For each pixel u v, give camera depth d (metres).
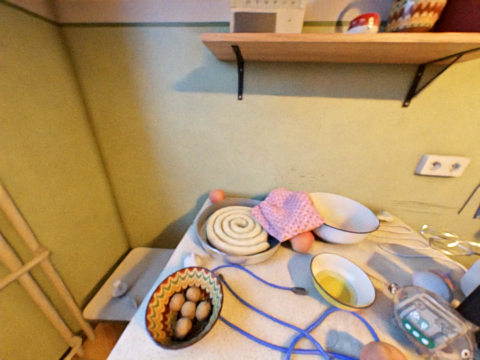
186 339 0.302
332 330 0.339
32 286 0.585
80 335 0.828
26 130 0.573
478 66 0.525
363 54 0.476
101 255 0.911
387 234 0.623
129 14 0.591
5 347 0.572
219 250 0.494
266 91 0.632
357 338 0.329
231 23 0.466
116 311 0.603
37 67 0.586
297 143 0.696
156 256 0.830
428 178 0.683
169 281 0.364
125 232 1.065
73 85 0.701
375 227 0.509
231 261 0.460
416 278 0.416
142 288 0.682
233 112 0.679
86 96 0.734
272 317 0.350
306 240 0.486
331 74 0.584
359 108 0.615
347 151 0.682
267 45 0.445
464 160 0.620
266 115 0.667
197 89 0.662
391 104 0.596
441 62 0.511
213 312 0.333
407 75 0.557
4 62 0.511
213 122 0.706
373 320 0.359
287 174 0.758
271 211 0.580
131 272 0.745
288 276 0.446
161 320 0.320
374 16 0.391
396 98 0.587
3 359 0.570
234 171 0.787
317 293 0.408
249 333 0.329
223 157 0.765
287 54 0.508
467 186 0.676
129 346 0.303
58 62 0.643
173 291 0.367
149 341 0.311
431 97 0.573
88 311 0.599
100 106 0.744
